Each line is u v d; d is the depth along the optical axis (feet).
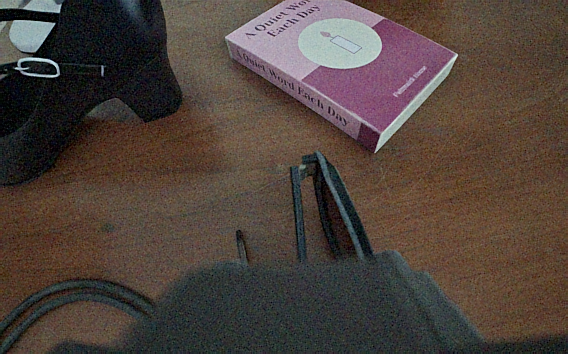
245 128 0.665
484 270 0.452
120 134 0.719
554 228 0.459
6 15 0.494
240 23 0.863
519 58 0.657
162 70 0.604
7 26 1.227
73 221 0.622
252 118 0.676
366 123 0.540
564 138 0.536
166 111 0.703
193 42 0.851
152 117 0.710
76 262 0.574
